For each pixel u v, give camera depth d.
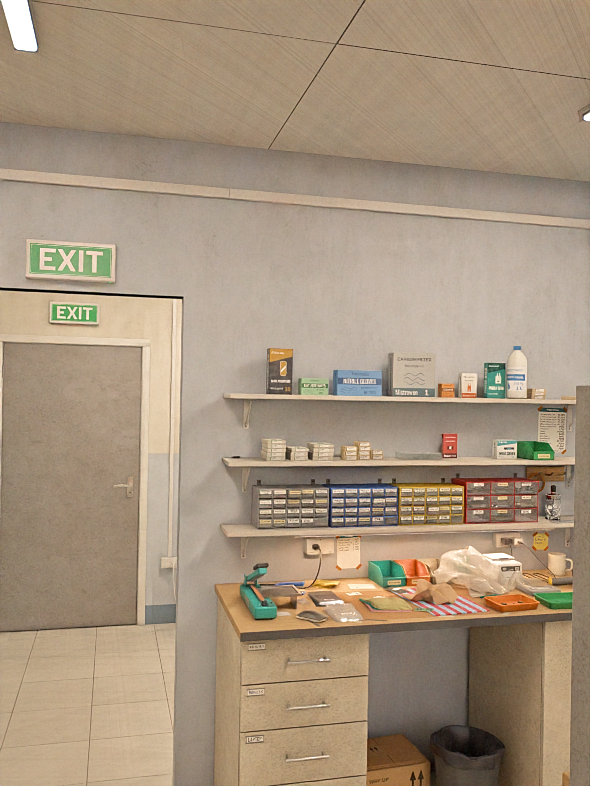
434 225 3.356
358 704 2.616
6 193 2.908
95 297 5.306
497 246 3.433
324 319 3.229
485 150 3.135
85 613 5.293
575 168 3.357
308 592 2.930
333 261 3.238
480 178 3.412
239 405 3.137
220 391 3.117
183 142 3.078
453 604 2.851
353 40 2.186
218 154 3.114
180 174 3.075
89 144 2.985
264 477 3.164
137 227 3.032
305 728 2.568
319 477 3.224
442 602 2.829
